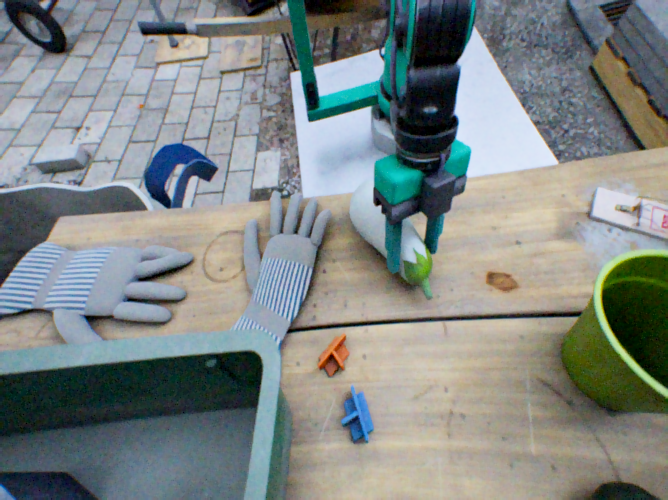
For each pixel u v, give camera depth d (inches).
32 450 15.73
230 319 17.65
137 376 11.90
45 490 13.23
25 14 87.56
